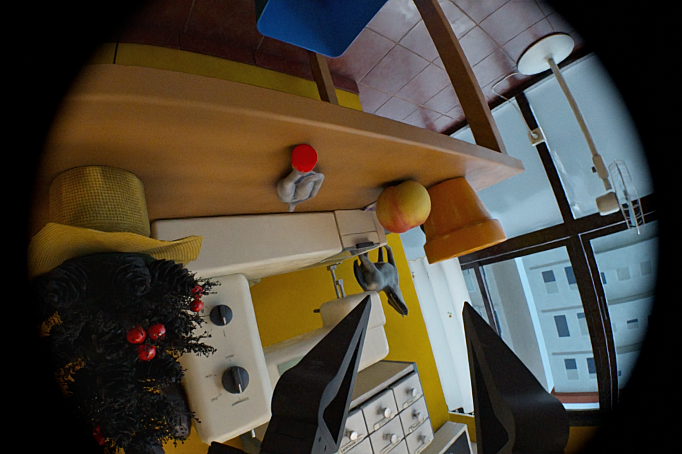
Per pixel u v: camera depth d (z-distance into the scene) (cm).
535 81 149.2
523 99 157.5
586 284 143.6
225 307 35.5
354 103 120.6
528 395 9.1
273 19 66.2
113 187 18.8
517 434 7.9
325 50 75.7
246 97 18.5
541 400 8.6
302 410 9.7
